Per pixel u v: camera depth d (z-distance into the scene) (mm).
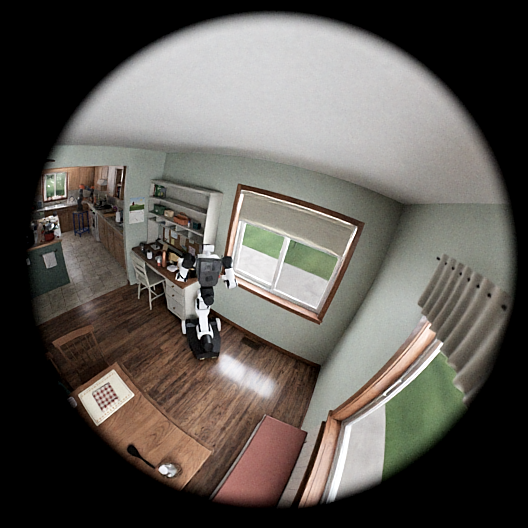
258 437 988
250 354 2324
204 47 170
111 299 2219
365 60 145
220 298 2690
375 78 180
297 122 560
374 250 1651
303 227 1923
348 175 1281
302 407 1692
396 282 1122
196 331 2219
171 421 750
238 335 2598
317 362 2306
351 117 383
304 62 204
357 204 1604
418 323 630
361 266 1749
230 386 1778
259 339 2592
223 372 1934
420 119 226
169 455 511
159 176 2515
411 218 1156
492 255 279
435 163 370
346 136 542
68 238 3036
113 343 1603
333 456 652
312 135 663
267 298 2314
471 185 315
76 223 3519
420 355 598
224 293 2622
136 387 831
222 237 2357
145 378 1440
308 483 475
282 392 1860
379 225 1566
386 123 327
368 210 1574
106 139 1010
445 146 253
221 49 182
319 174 1669
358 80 209
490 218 300
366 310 1574
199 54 192
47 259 1392
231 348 2331
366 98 260
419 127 257
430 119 203
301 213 1894
